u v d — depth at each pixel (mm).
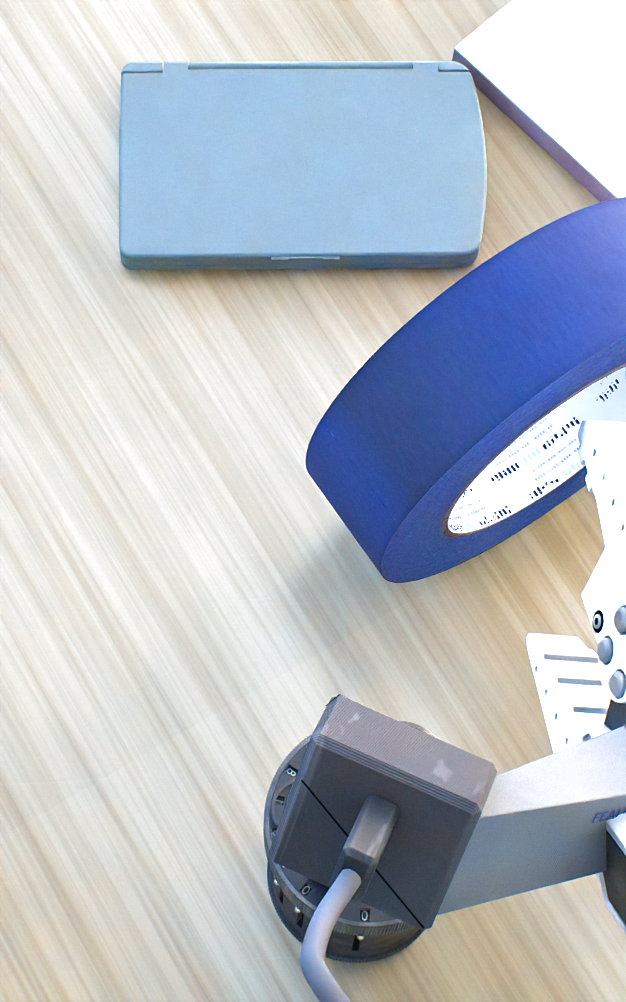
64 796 600
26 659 614
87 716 608
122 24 692
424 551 582
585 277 528
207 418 642
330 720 411
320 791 412
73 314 654
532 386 519
